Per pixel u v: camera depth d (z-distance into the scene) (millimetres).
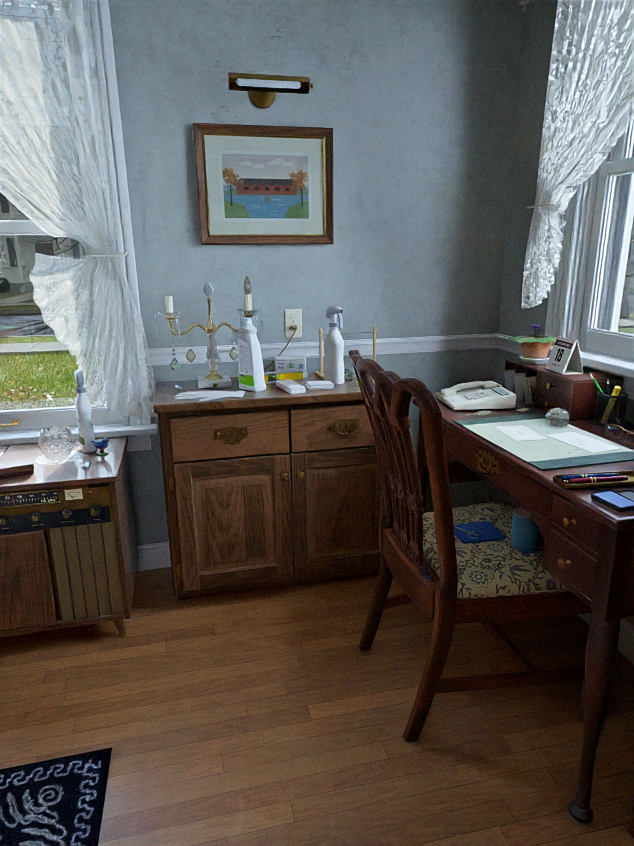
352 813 1379
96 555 1892
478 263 2421
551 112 1880
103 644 1982
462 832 1334
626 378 1793
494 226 2394
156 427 2251
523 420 1793
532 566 1539
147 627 2068
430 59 2167
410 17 2115
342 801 1409
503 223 2399
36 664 1893
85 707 1710
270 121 2102
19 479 1802
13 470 1815
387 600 1911
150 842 1321
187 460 1983
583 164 1748
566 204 1844
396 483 1607
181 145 2059
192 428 1957
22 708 1713
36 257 1942
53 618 1907
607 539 1188
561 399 1825
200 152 2055
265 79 1907
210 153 2075
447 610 1466
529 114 2205
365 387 1530
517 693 1742
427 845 1306
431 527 1760
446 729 1614
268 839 1322
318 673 1830
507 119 2289
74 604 1921
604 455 1476
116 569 1920
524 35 2207
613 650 1219
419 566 1556
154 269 2148
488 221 2382
